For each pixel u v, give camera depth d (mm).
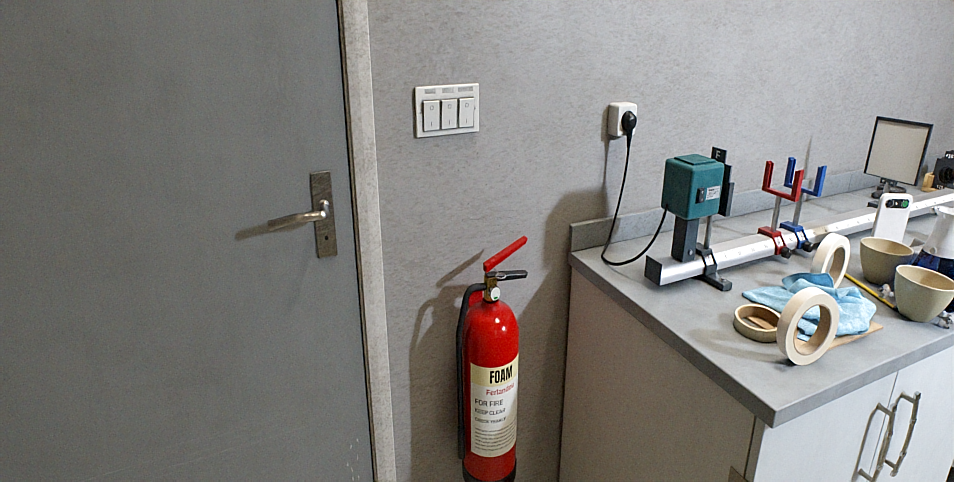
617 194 1370
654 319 1038
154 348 990
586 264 1260
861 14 1589
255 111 951
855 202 1672
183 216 948
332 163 1036
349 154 1044
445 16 1049
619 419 1212
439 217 1168
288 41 942
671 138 1397
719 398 907
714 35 1362
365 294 1131
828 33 1549
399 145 1083
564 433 1486
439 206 1160
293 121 984
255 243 1016
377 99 1037
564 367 1462
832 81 1618
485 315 1144
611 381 1227
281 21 929
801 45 1514
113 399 984
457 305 1253
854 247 1345
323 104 998
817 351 887
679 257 1148
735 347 939
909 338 963
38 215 857
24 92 807
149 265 947
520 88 1165
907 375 995
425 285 1200
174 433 1051
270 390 1112
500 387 1161
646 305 1078
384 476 1285
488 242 1241
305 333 1111
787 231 1310
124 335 961
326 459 1219
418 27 1032
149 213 924
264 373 1096
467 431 1229
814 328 953
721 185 1092
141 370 991
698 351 931
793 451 887
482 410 1178
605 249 1314
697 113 1413
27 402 926
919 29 1734
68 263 893
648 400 1100
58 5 796
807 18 1493
